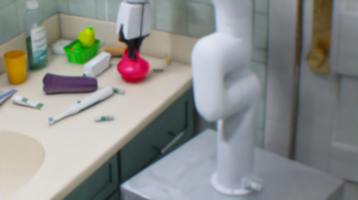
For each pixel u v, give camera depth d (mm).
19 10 2450
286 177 1959
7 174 2130
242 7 1717
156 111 2147
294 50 2138
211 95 1752
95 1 2512
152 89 2246
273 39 2165
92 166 1919
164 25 2388
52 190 1820
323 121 2196
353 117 2142
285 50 2156
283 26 2128
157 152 2286
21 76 2344
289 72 2178
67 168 1902
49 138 2043
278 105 2246
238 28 1734
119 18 2210
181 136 2386
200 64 1745
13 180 2116
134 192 1972
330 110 2167
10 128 2113
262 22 2176
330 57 2099
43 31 2398
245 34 1744
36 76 2394
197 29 2321
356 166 2187
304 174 1962
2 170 2137
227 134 1854
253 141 1873
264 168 2008
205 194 1929
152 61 2421
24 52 2344
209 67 1726
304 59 2153
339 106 2156
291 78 2182
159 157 2286
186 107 2384
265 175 1978
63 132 2065
